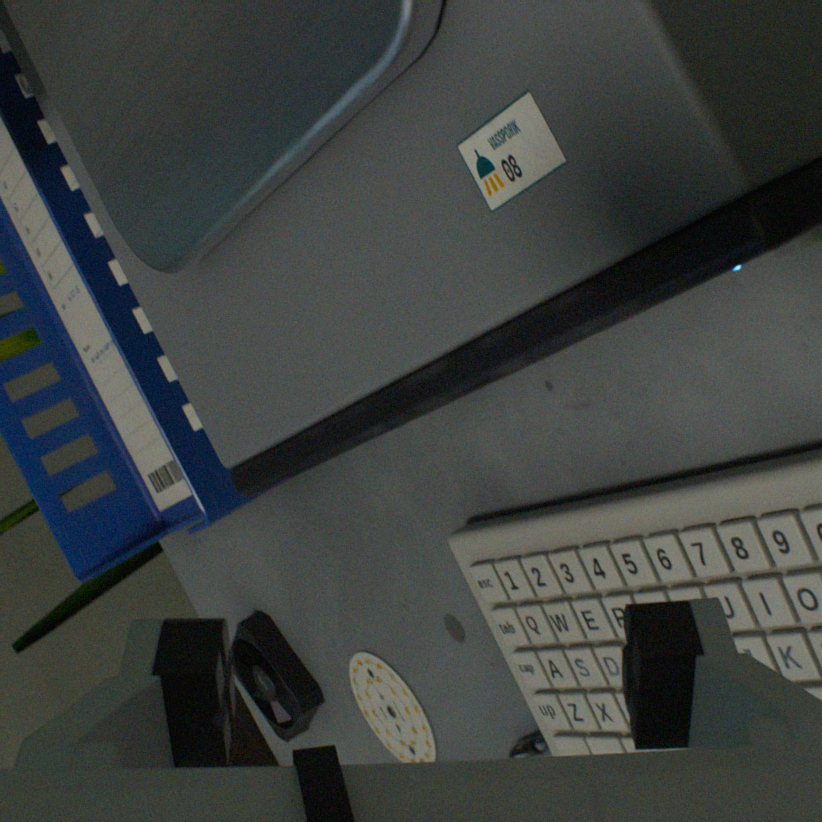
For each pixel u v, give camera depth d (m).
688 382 0.470
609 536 0.513
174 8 0.410
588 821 0.176
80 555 0.872
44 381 1.896
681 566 0.480
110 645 1.859
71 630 1.842
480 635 0.648
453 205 0.366
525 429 0.554
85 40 0.464
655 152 0.302
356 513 0.693
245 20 0.383
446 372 0.401
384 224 0.395
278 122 0.391
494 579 0.579
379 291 0.411
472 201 0.360
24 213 0.864
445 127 0.355
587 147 0.318
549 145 0.327
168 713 0.224
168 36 0.419
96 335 0.850
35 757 0.202
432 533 0.644
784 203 0.291
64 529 0.872
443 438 0.603
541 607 0.563
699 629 0.225
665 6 0.289
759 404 0.448
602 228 0.326
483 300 0.373
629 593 0.513
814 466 0.418
